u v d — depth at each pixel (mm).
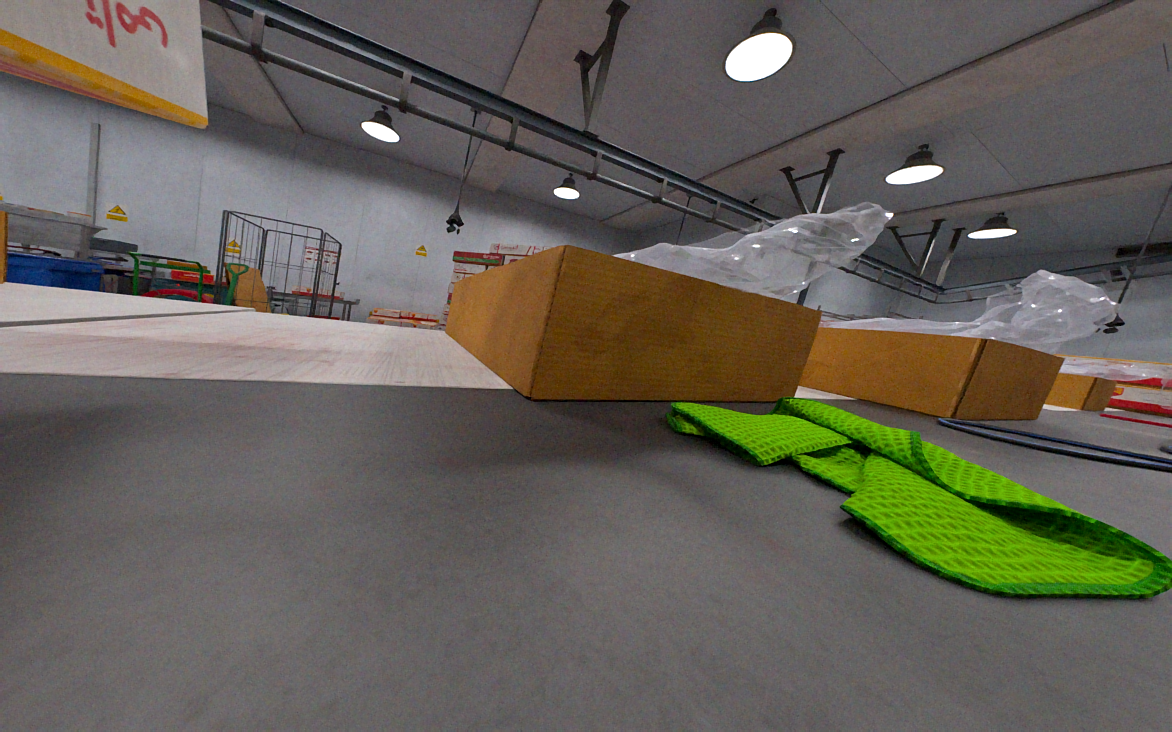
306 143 4947
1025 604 98
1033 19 2070
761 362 372
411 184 5616
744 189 4842
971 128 3050
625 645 68
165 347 269
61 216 2391
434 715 52
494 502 113
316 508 98
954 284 6597
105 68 154
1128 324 4933
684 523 116
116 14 154
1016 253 5864
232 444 128
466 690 56
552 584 81
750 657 69
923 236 5669
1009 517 153
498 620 70
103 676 52
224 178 4667
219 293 2738
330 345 386
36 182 4006
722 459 185
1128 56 2216
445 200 5882
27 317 313
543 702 56
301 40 3084
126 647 56
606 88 3171
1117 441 475
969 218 4798
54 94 3922
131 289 2989
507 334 326
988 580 103
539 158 2293
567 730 53
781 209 5102
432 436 162
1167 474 301
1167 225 4262
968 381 459
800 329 391
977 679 71
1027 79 2419
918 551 112
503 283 368
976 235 4660
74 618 59
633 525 111
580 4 2309
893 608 89
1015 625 89
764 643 73
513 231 6494
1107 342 5057
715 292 314
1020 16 2063
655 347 297
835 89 2816
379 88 3640
